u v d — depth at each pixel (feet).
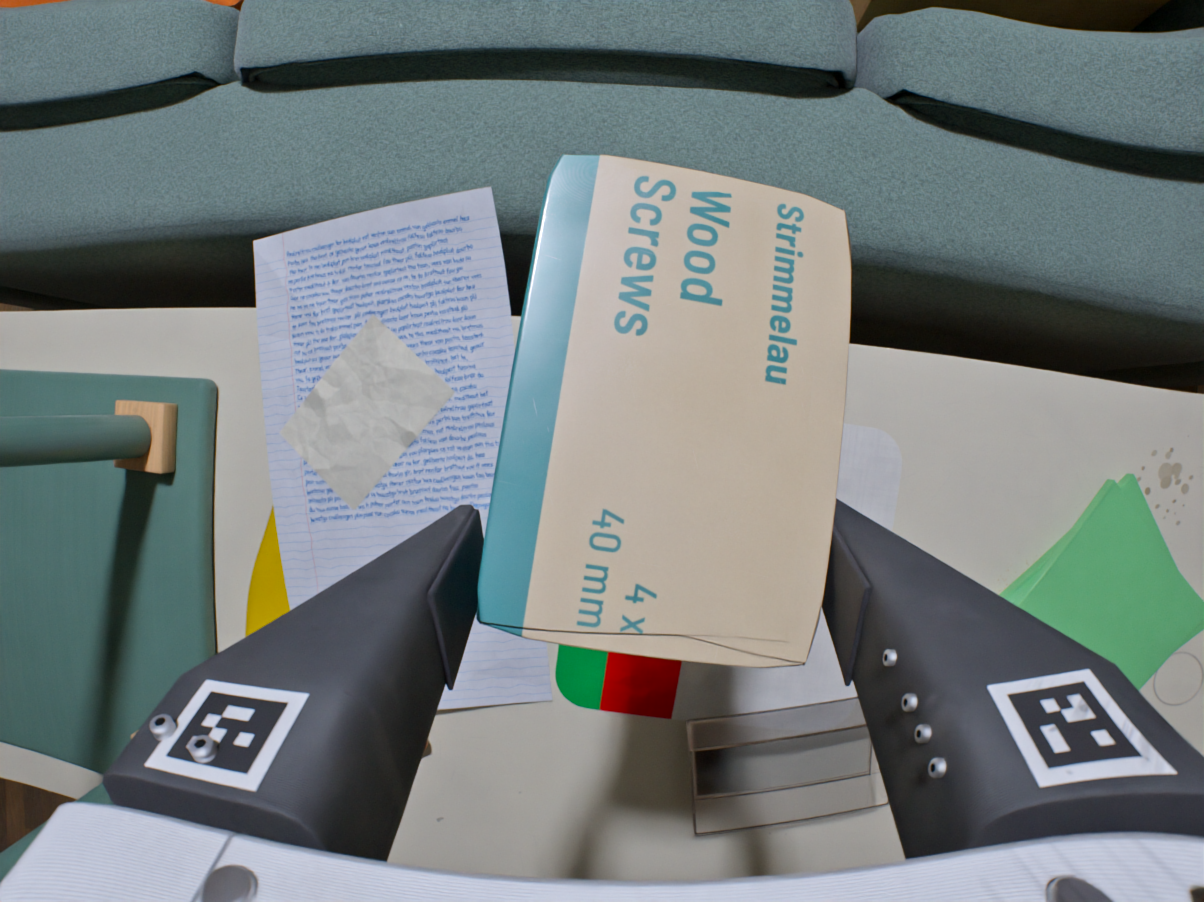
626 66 1.406
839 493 1.518
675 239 0.435
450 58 1.432
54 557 1.647
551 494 0.408
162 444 1.526
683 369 0.423
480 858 1.639
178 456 1.588
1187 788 0.180
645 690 1.576
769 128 1.421
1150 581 1.390
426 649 0.361
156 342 1.659
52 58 1.433
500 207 1.496
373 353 1.598
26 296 2.556
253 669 0.291
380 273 1.580
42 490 1.642
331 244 1.577
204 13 1.427
